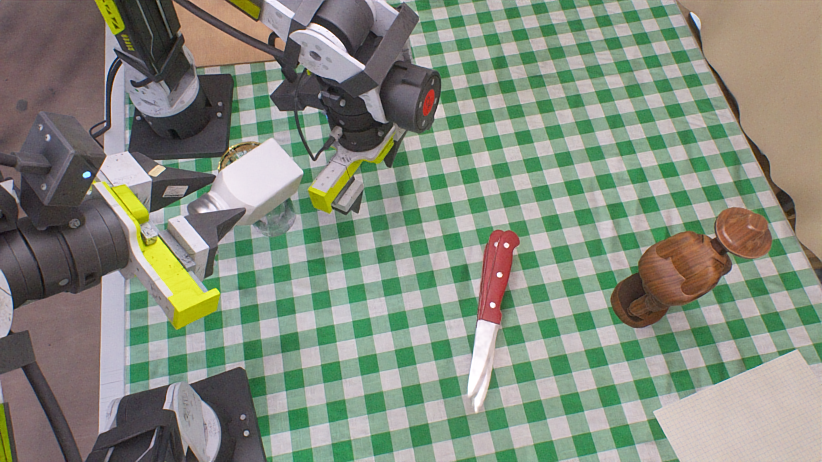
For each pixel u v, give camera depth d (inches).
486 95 35.12
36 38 80.44
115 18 24.08
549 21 37.41
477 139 33.86
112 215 15.99
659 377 28.30
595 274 30.45
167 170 18.62
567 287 30.18
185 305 15.52
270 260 30.90
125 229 15.92
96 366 62.23
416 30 37.20
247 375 28.48
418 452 27.00
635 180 32.69
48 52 79.45
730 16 33.28
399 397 28.00
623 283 29.41
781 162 31.88
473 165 33.16
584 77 35.60
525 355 28.77
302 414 27.72
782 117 31.13
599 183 32.63
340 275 30.53
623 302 29.01
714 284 22.47
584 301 29.87
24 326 64.06
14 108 75.76
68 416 60.19
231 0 19.11
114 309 30.00
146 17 25.03
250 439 26.72
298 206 32.19
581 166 33.08
